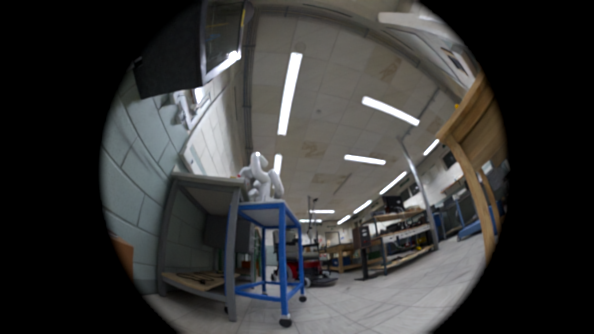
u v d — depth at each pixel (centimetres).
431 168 373.5
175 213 79.3
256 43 150.6
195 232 109.7
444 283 41.9
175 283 42.1
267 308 72.9
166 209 64.8
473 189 35.1
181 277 51.2
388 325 30.2
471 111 33.6
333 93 238.1
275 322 50.1
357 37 144.3
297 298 105.0
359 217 809.1
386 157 399.5
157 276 38.8
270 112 267.8
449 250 115.6
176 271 62.5
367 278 153.9
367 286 116.4
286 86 194.8
